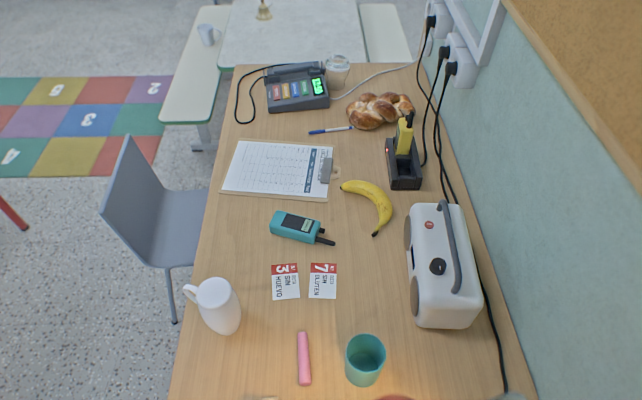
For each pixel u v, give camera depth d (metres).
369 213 1.037
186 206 1.473
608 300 0.577
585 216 0.622
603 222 0.583
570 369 0.666
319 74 1.363
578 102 0.601
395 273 0.924
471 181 1.073
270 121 1.277
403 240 0.983
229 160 1.162
